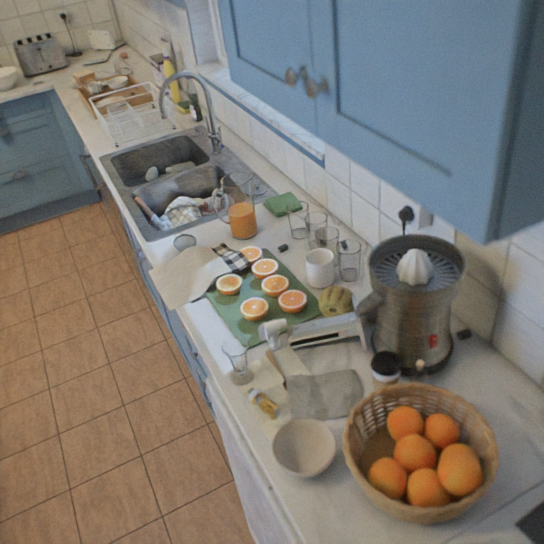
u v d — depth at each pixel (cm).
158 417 239.1
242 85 124.3
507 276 114.9
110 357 272.3
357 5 75.5
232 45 120.9
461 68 61.1
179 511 203.5
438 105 67.9
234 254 164.1
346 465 109.4
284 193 194.4
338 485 106.3
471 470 92.4
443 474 94.3
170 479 214.4
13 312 310.7
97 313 300.6
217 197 221.2
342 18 80.0
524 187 65.9
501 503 99.6
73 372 267.3
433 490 95.1
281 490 106.9
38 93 339.7
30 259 352.1
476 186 65.8
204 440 226.8
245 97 218.5
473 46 58.3
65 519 206.6
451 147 68.6
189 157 254.9
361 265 159.0
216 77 242.3
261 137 215.9
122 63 352.6
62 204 390.0
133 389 253.7
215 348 139.8
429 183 74.1
